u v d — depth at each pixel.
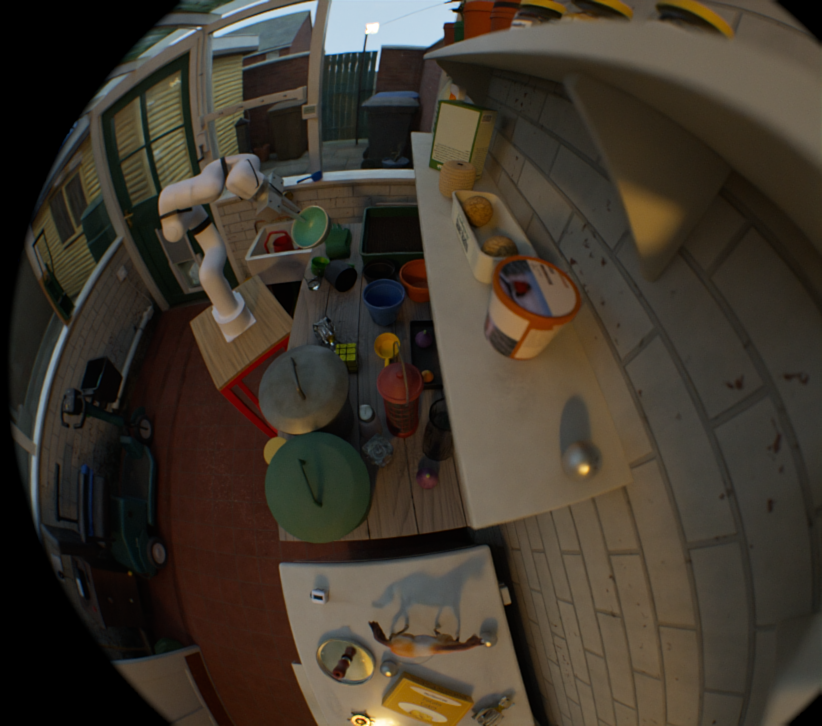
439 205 0.529
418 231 1.068
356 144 3.843
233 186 0.429
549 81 0.348
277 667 0.663
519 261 0.326
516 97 0.471
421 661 0.427
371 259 0.905
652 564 0.257
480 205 0.454
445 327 0.364
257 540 1.049
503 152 0.581
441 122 0.529
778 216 0.117
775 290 0.137
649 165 0.148
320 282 0.898
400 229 1.051
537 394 0.341
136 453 0.831
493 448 0.294
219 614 0.710
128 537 0.493
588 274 0.371
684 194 0.170
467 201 0.460
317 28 0.521
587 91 0.104
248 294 0.866
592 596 0.361
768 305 0.146
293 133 2.878
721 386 0.197
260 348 0.773
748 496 0.159
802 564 0.085
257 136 3.004
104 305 0.738
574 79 0.098
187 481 1.043
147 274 1.179
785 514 0.119
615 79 0.073
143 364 1.242
